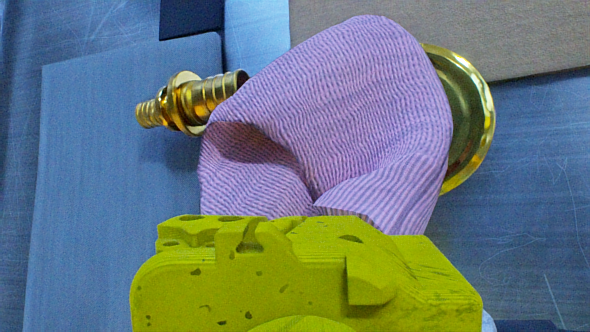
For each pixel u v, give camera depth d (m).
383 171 0.147
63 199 0.243
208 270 0.069
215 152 0.172
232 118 0.157
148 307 0.070
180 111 0.183
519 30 0.164
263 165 0.168
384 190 0.145
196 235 0.080
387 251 0.080
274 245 0.067
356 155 0.163
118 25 0.260
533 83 0.163
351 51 0.160
